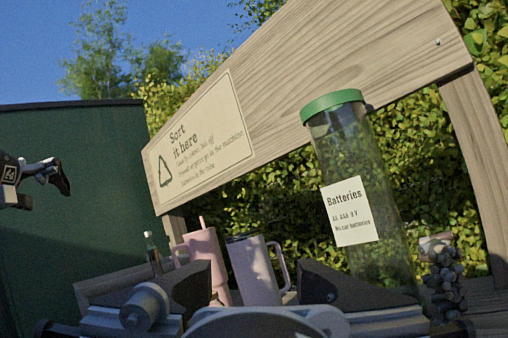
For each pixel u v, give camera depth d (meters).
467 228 1.011
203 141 0.861
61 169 0.429
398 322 0.096
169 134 1.022
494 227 0.350
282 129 0.626
